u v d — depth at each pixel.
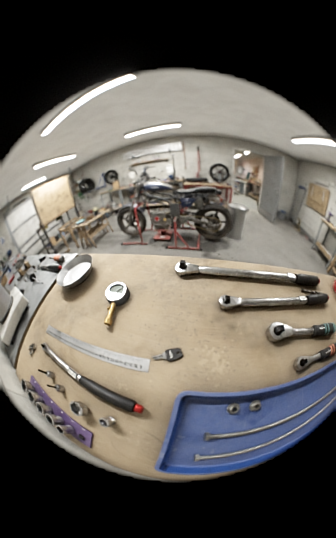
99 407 0.114
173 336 0.225
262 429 0.056
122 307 0.276
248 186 4.860
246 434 0.060
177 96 0.398
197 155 2.667
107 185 3.673
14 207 1.234
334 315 0.166
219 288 0.297
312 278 0.244
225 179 2.854
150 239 2.299
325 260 1.622
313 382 0.082
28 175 0.777
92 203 4.265
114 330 0.235
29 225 2.176
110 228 2.975
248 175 5.435
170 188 1.602
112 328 0.238
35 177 1.164
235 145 2.133
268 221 2.888
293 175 2.064
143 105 0.552
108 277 0.349
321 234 1.720
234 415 0.103
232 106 0.468
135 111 0.680
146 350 0.207
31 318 0.238
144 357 0.197
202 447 0.059
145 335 0.228
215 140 2.175
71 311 0.266
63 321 0.243
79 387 0.135
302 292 0.253
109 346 0.209
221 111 0.696
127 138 1.857
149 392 0.150
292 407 0.067
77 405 0.097
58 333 0.215
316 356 0.116
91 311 0.268
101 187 3.490
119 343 0.215
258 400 0.110
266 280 0.300
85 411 0.090
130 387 0.155
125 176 3.409
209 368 0.176
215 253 1.875
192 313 0.257
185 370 0.178
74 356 0.183
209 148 2.421
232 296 0.259
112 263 0.395
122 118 0.799
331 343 0.120
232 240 2.127
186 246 2.047
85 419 0.082
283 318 0.217
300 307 0.224
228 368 0.171
